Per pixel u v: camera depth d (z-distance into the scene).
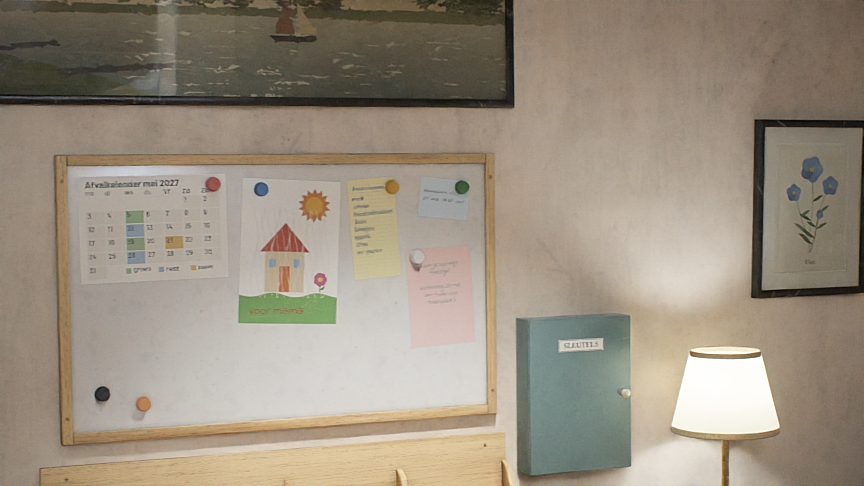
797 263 3.497
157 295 2.932
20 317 2.845
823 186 3.509
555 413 3.202
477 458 3.204
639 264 3.352
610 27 3.304
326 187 3.056
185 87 2.938
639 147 3.342
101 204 2.884
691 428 3.174
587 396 3.230
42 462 2.870
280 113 3.026
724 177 3.429
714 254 3.426
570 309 3.290
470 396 3.194
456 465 3.186
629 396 3.269
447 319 3.167
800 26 3.494
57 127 2.859
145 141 2.924
